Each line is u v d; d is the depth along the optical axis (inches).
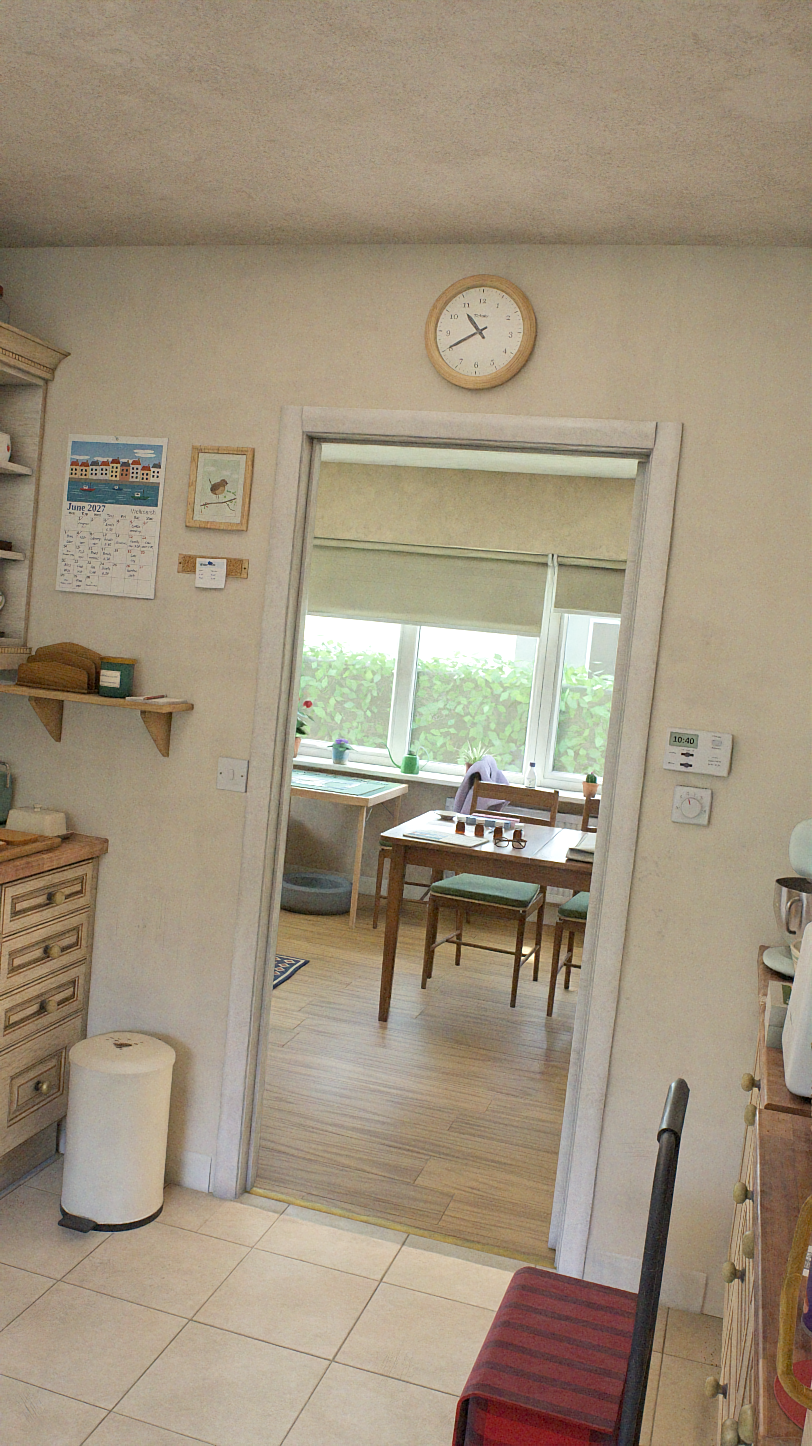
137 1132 109.94
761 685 101.79
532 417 105.86
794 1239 29.95
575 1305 64.05
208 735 117.47
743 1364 64.52
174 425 117.01
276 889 118.39
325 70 75.79
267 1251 109.59
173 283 116.35
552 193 93.22
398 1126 140.86
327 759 268.04
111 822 121.17
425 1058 164.68
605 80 73.38
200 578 116.40
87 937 120.99
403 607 260.16
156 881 119.96
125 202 104.74
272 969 119.88
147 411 117.82
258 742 115.19
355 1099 147.76
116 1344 92.85
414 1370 93.49
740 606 102.00
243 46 73.48
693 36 66.84
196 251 115.47
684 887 104.51
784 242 98.49
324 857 266.59
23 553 121.74
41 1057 114.80
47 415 121.22
